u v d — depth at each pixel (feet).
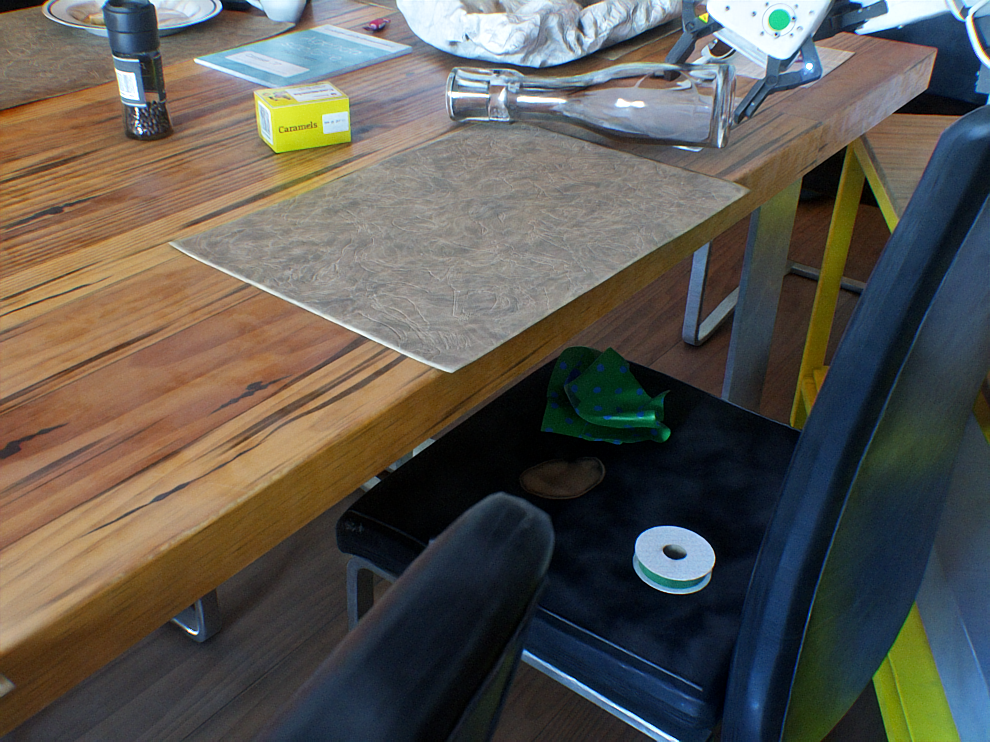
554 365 4.362
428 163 3.544
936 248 2.063
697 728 3.042
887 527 2.844
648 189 3.408
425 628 0.884
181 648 5.133
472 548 0.950
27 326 2.629
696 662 3.064
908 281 2.125
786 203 4.356
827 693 3.038
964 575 4.465
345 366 2.519
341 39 4.606
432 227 3.144
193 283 2.832
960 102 7.041
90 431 2.285
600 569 3.371
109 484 2.141
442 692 0.847
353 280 2.861
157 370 2.485
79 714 4.815
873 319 2.209
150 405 2.368
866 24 3.869
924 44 7.155
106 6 3.449
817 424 2.418
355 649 0.886
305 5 4.807
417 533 3.490
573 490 3.659
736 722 2.944
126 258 2.937
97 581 1.919
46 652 1.859
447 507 3.576
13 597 1.884
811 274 8.368
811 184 6.430
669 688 3.032
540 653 3.352
